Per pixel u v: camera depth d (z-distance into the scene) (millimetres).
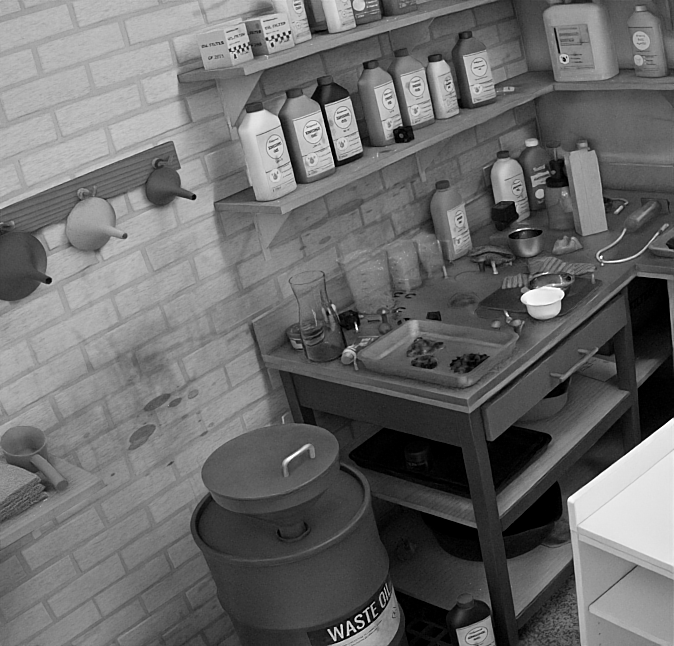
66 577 2026
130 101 1989
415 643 2274
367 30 2143
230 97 2141
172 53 2048
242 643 2013
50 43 1825
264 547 1845
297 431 1864
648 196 2846
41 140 1850
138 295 2078
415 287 2537
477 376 1958
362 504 1896
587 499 1501
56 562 2004
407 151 2298
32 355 1908
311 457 1755
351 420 2639
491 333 2101
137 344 2092
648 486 1551
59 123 1873
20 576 1938
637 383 2534
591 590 1580
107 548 2099
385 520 2806
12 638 1932
